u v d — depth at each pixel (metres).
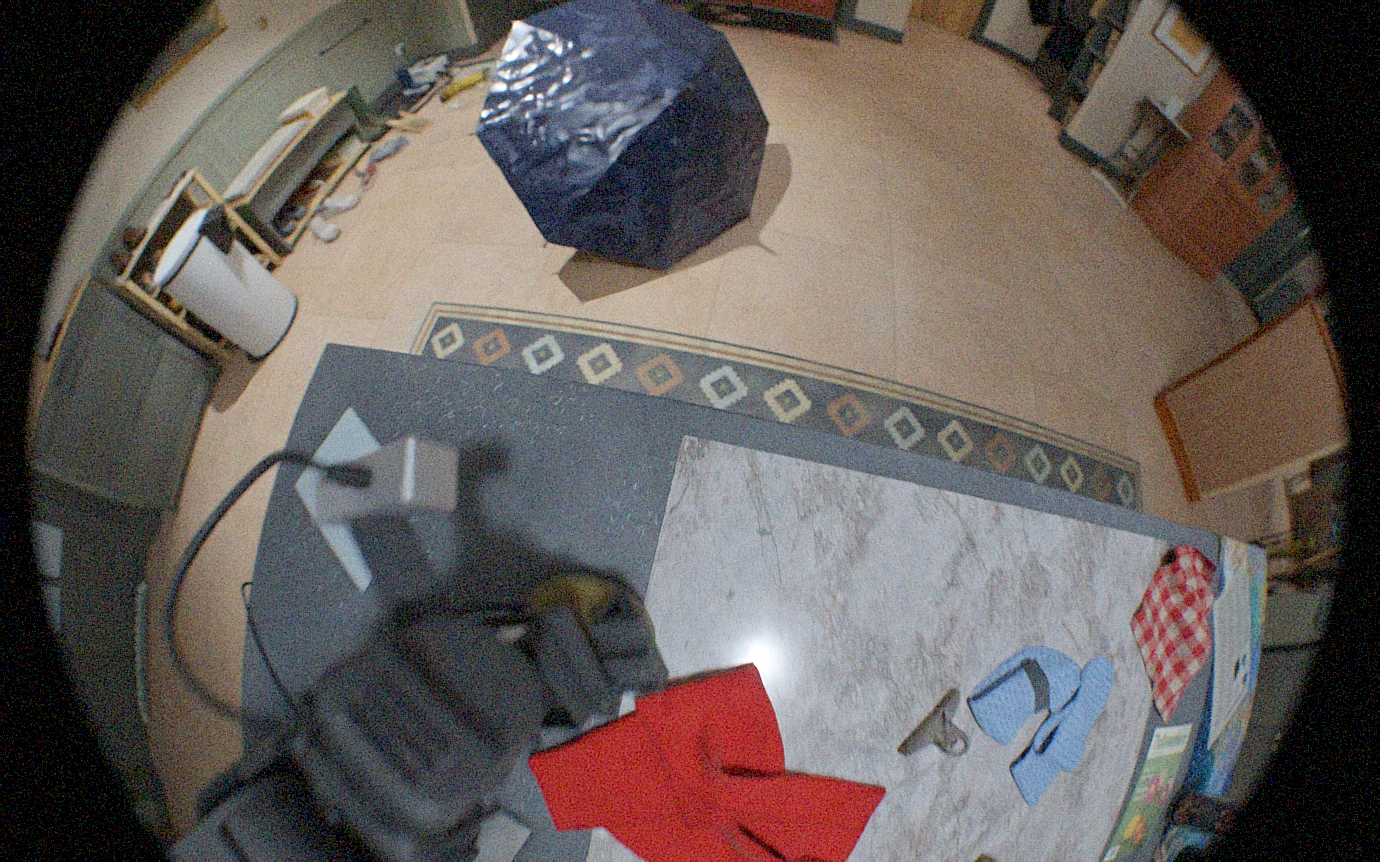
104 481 0.613
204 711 0.826
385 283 1.377
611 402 0.374
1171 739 0.238
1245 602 0.277
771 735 0.282
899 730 0.290
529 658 0.198
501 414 0.372
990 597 0.320
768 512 0.346
